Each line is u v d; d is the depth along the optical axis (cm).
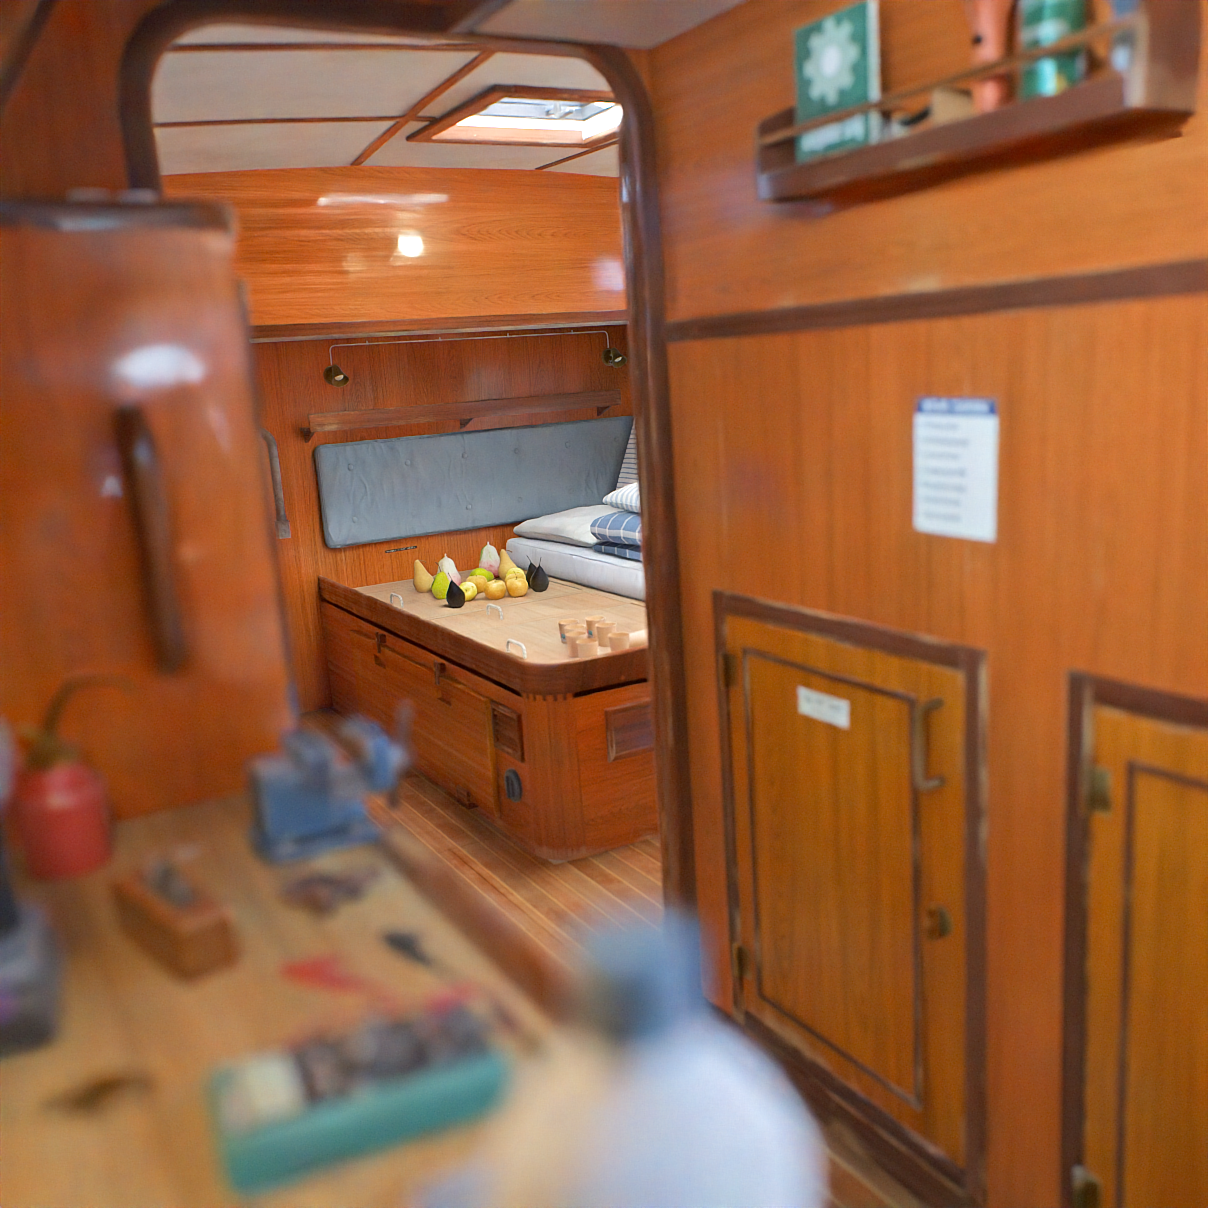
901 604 157.0
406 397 456.8
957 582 147.5
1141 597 124.8
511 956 74.7
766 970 198.5
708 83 175.2
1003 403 136.7
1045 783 140.4
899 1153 175.2
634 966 29.1
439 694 348.0
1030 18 117.4
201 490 110.2
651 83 187.9
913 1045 168.0
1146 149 116.2
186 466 109.3
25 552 103.5
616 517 408.4
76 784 97.6
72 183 149.0
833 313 158.7
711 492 191.7
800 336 166.2
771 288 170.1
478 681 321.5
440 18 168.8
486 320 380.9
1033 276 129.8
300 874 95.5
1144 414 121.1
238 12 155.1
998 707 144.9
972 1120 159.4
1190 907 124.6
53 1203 58.3
